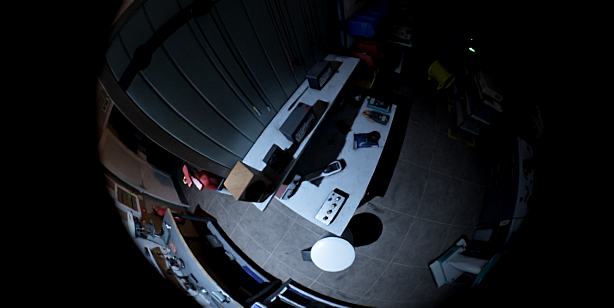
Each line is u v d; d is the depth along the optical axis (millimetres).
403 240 924
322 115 653
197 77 309
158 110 208
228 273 564
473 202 853
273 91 638
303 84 800
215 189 454
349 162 832
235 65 421
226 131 466
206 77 338
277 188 485
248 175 375
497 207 443
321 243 687
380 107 984
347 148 888
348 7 777
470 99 1248
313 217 661
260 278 652
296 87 782
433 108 1798
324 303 445
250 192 394
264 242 1091
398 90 2107
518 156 423
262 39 478
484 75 959
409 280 529
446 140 1472
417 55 2605
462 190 1023
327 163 850
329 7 759
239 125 518
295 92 772
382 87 2125
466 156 1250
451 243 658
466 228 684
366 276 726
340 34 827
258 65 512
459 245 524
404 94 2042
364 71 1221
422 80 2157
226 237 1084
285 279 760
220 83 392
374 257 875
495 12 969
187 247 383
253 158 571
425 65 2383
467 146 1320
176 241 362
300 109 572
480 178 988
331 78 793
